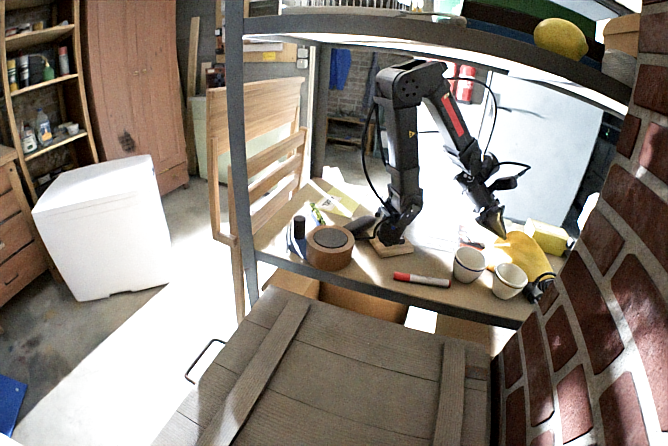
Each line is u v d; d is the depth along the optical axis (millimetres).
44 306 1128
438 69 427
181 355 1088
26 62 868
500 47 281
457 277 566
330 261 567
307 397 402
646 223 175
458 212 839
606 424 137
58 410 688
